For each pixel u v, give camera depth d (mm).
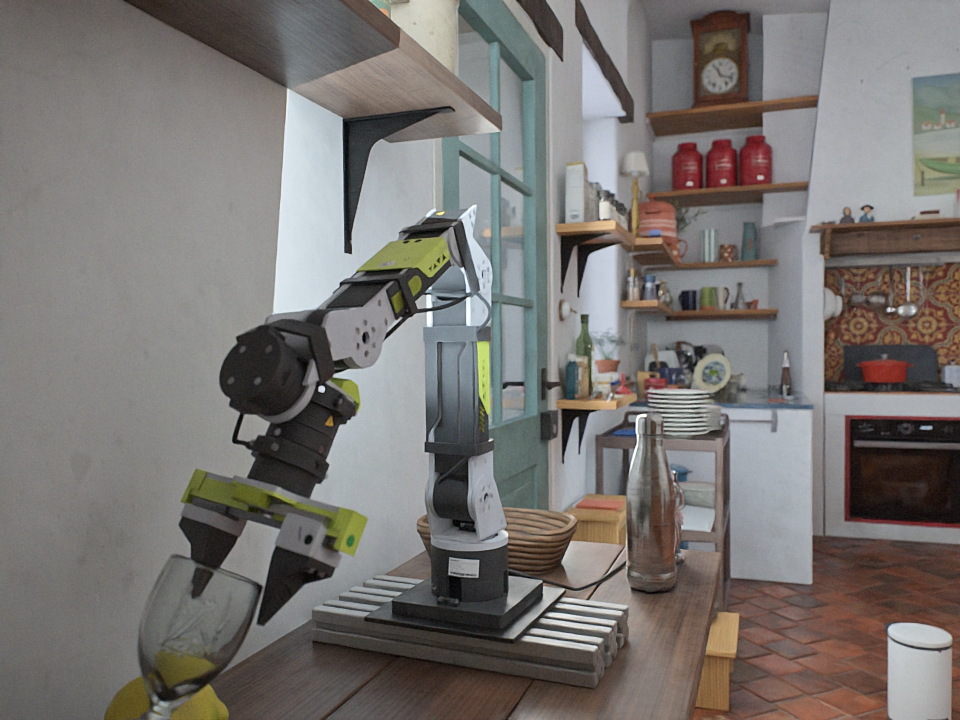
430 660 897
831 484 4730
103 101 820
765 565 3843
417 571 1257
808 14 5263
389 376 1446
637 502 1135
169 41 911
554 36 2548
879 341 5162
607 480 3459
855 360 5194
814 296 4733
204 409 968
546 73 2502
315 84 1115
